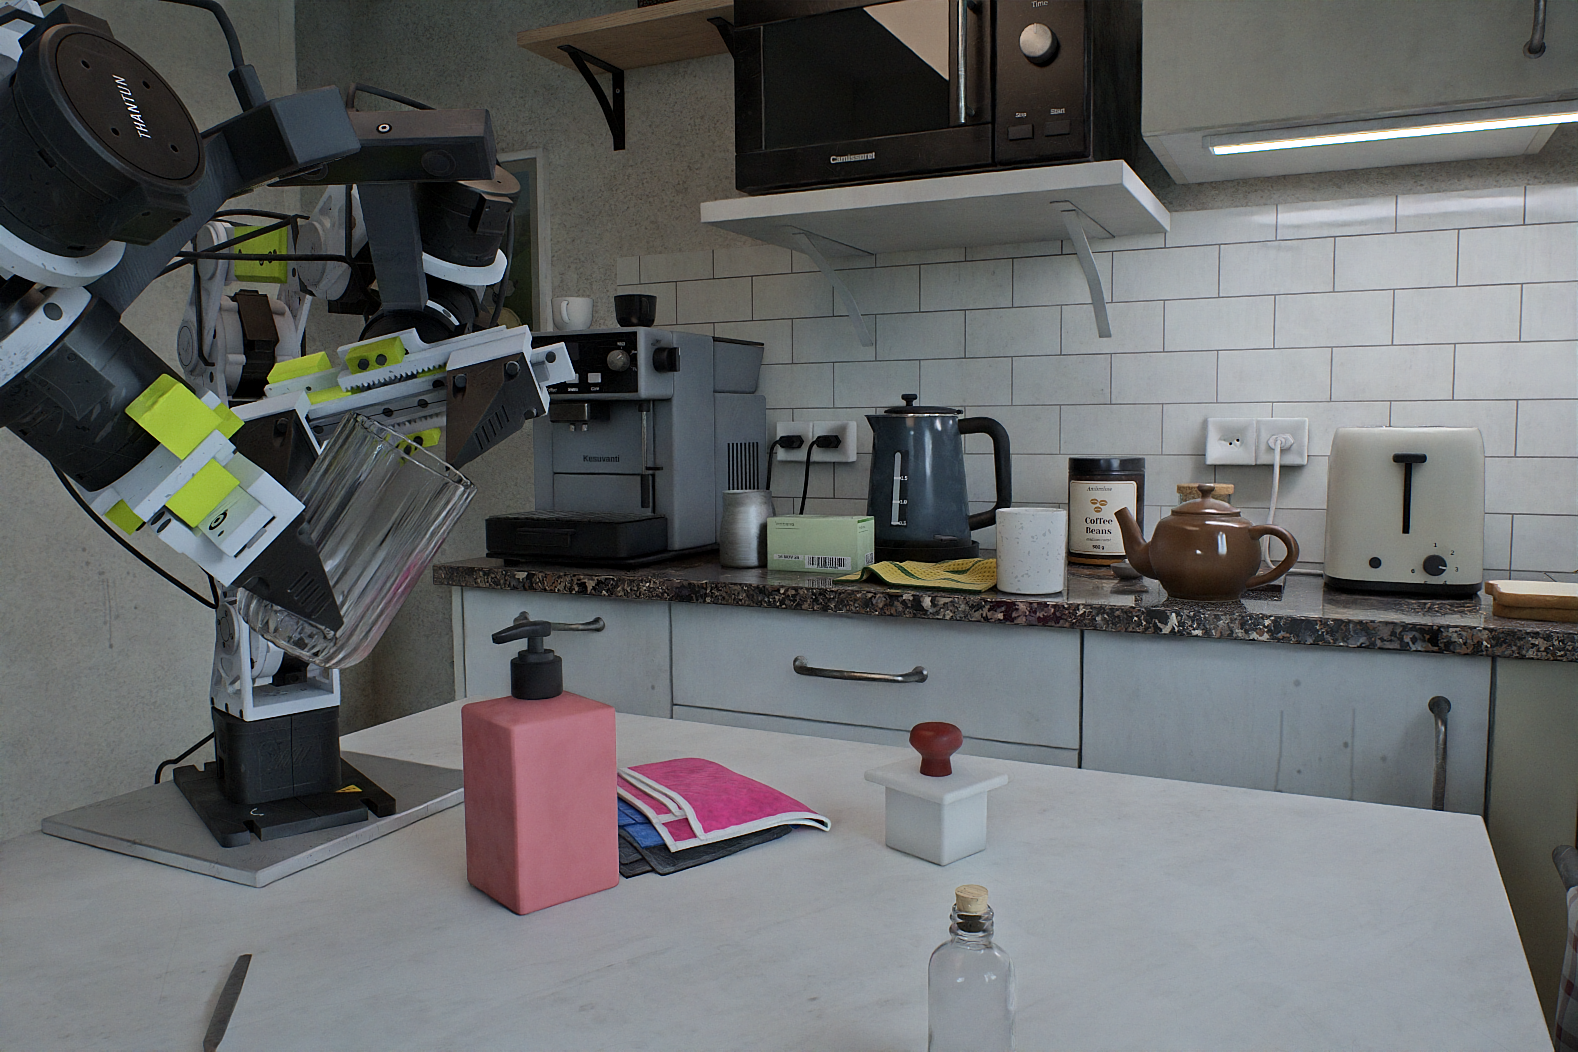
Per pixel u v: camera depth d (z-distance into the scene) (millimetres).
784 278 1950
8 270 379
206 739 1026
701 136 2006
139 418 403
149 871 821
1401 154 1482
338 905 762
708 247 2017
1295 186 1607
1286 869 810
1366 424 1585
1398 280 1554
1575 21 1180
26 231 377
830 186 1543
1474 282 1515
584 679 1636
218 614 908
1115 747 1319
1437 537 1283
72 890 786
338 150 454
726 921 736
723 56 1975
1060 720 1344
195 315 911
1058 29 1366
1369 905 747
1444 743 1135
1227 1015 611
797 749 1125
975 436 1828
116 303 445
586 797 768
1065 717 1341
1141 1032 595
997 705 1376
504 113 2184
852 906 757
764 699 1513
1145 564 1342
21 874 814
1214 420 1639
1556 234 1470
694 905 761
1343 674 1209
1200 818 917
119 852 856
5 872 818
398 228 653
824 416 1938
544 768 746
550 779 749
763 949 696
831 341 1922
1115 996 633
